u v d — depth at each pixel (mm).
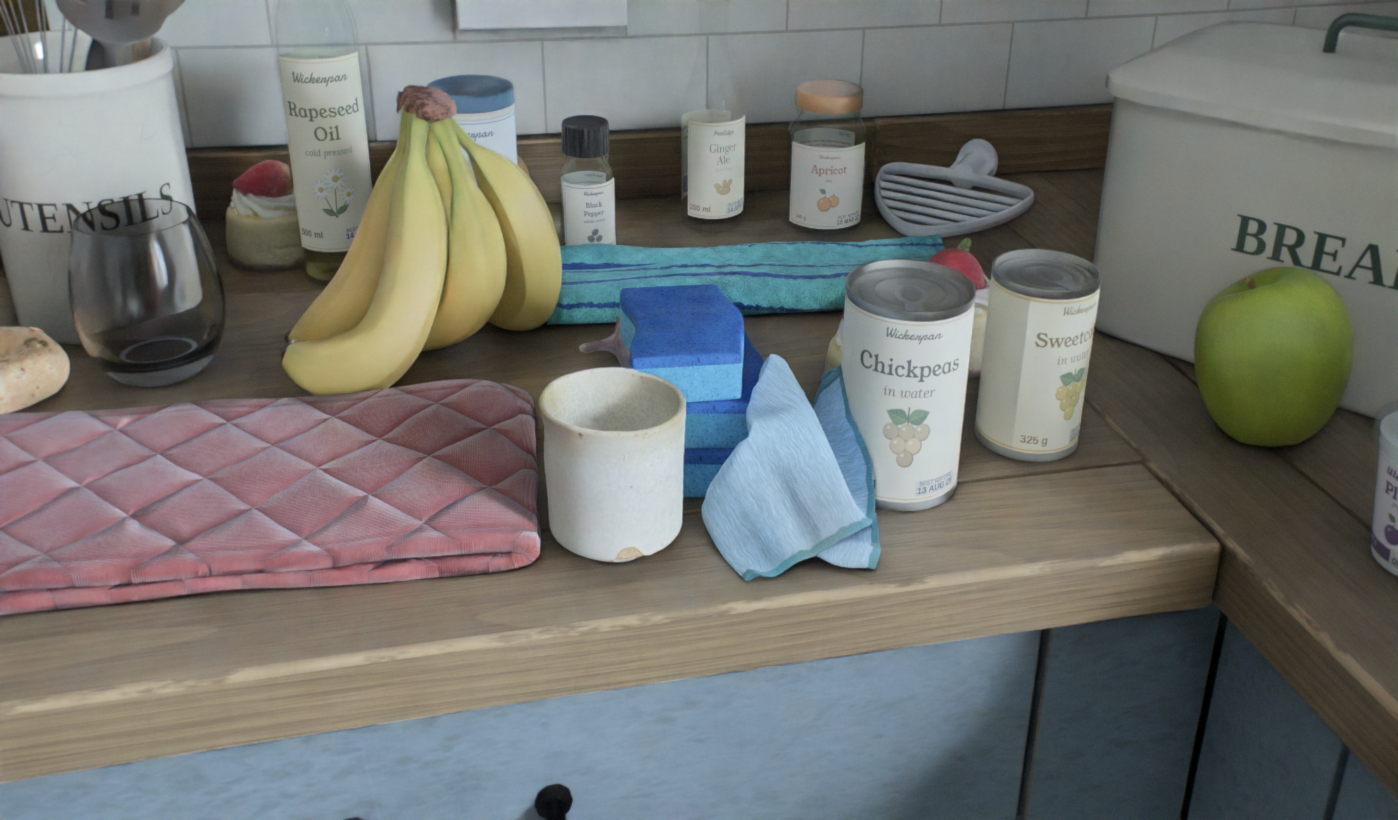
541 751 700
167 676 596
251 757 659
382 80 1107
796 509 679
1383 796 653
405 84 1113
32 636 621
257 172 1024
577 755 706
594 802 722
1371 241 796
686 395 714
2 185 855
